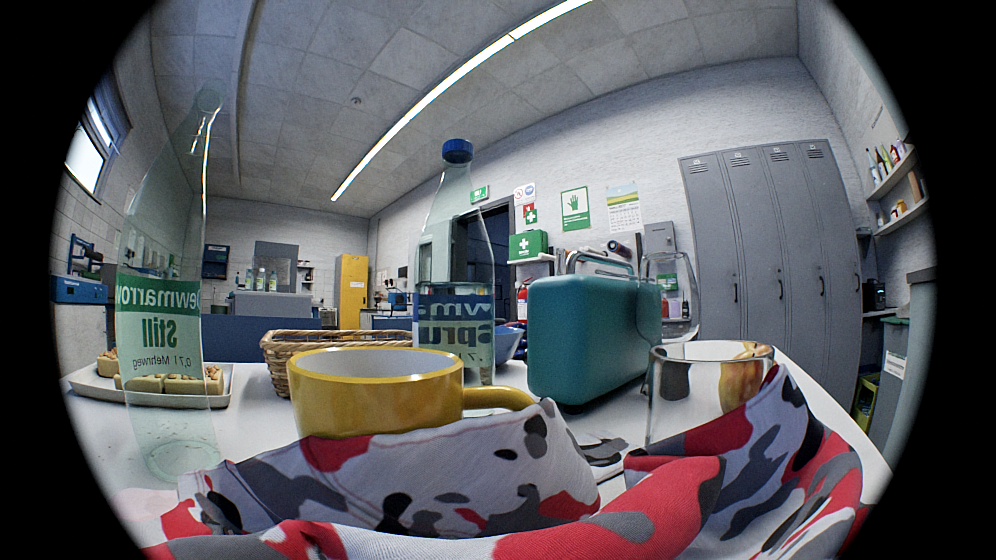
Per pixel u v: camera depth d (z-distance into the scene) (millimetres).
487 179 3418
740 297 1175
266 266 1291
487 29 1557
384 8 1218
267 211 4468
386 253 5363
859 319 526
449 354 136
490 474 86
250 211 4181
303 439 72
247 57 1170
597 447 184
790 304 924
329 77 1838
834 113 614
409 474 75
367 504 67
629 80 1988
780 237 976
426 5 1262
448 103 2533
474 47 1761
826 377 670
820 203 744
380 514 68
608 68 1886
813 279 811
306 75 1712
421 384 88
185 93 1072
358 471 69
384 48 1649
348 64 1742
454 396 102
